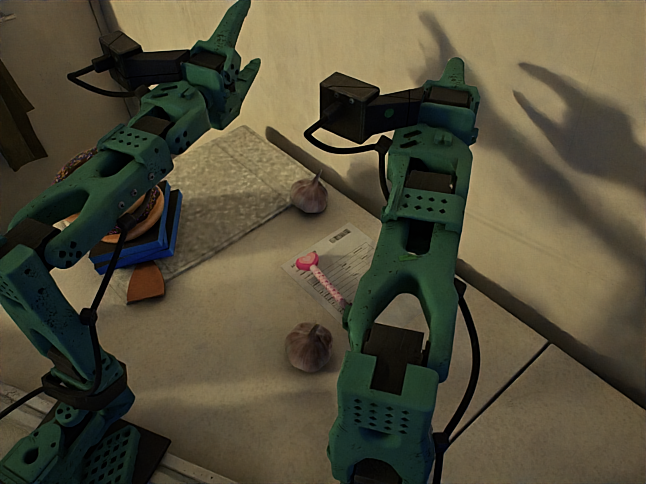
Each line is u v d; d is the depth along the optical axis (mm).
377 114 394
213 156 874
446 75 432
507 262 640
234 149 885
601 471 496
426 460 294
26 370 610
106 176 420
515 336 604
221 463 522
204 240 737
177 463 494
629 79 418
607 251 517
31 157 1375
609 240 509
